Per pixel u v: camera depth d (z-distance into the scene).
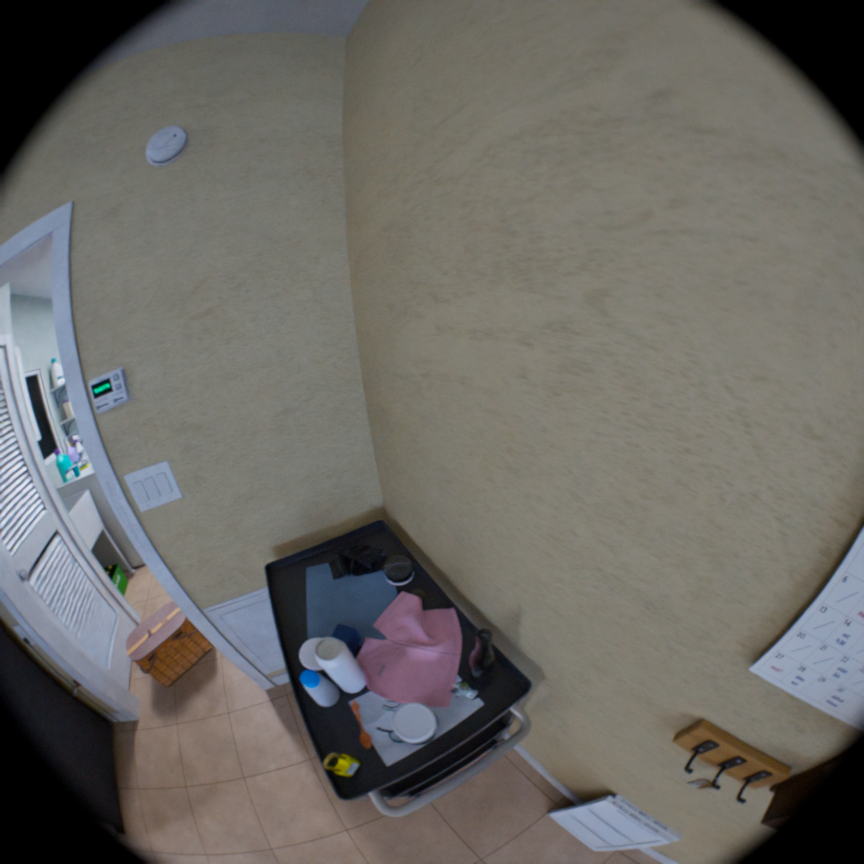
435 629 0.628
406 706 0.417
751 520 0.157
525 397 0.367
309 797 0.528
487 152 0.266
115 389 0.452
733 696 0.147
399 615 0.667
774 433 0.133
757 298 0.118
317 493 0.933
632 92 0.104
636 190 0.163
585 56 0.103
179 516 0.662
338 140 0.572
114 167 0.215
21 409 0.444
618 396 0.258
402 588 0.756
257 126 0.421
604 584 0.323
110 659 0.646
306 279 0.708
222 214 0.498
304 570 0.814
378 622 0.647
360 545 0.916
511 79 0.178
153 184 0.331
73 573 0.667
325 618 0.653
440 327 0.478
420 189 0.397
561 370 0.308
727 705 0.150
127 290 0.410
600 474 0.299
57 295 0.250
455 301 0.424
